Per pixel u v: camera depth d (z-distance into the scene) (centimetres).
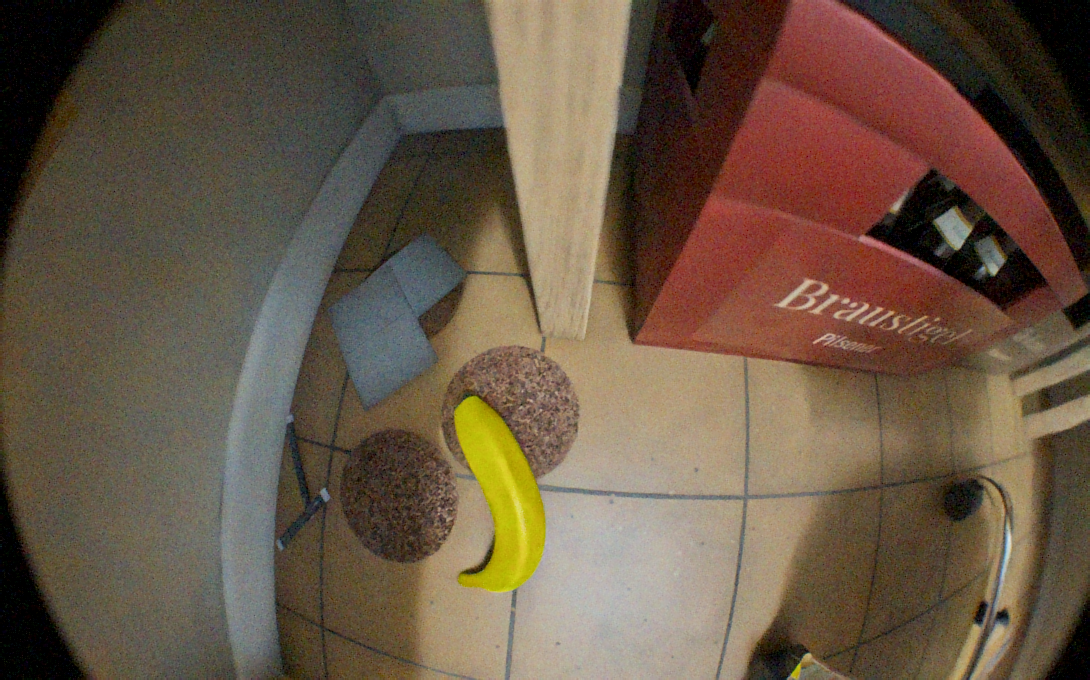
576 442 28.2
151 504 11.0
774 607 22.9
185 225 13.9
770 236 14.1
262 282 24.3
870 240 12.4
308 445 27.6
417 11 23.3
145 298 11.3
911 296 14.9
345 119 29.7
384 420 28.6
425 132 41.3
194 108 10.2
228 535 18.4
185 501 14.8
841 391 29.3
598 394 29.4
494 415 25.4
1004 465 24.1
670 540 25.5
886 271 13.7
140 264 10.3
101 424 7.3
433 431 28.4
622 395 29.4
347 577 23.8
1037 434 20.5
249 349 23.4
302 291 29.2
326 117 26.4
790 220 12.7
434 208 36.1
